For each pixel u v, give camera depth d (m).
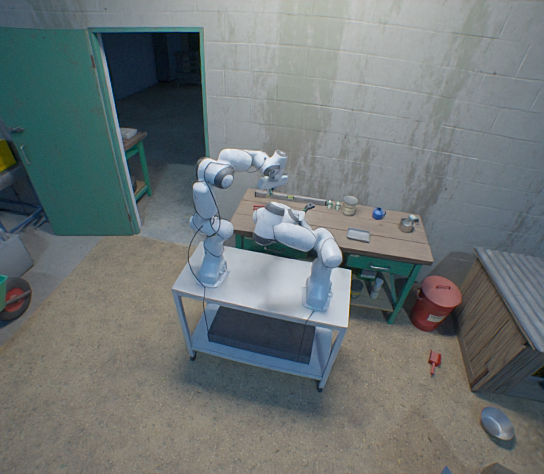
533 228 2.387
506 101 1.873
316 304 1.675
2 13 2.149
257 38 1.970
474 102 1.927
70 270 2.885
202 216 1.548
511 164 2.117
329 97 2.130
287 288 1.795
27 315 2.421
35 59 2.166
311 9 1.799
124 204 3.098
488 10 1.607
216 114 2.372
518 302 1.836
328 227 2.317
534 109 1.861
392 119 2.130
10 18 2.159
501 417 1.915
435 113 2.034
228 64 2.115
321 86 2.093
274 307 1.681
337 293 1.782
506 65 1.750
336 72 2.015
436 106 2.003
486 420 1.941
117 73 7.609
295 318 1.643
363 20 1.780
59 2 2.022
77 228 3.240
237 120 2.372
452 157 2.195
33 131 2.519
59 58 2.179
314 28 1.867
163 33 8.616
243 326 2.169
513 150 2.053
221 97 2.278
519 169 2.124
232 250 2.029
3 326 2.315
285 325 2.196
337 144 2.337
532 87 1.789
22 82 2.259
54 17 2.092
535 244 2.474
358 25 1.803
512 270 2.136
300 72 2.062
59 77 2.266
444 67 1.842
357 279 2.601
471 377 2.151
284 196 2.549
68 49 2.147
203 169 1.447
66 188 2.917
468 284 2.486
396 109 2.081
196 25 1.979
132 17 2.006
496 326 1.976
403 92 1.999
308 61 2.005
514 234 2.461
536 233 2.409
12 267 2.630
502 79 1.801
